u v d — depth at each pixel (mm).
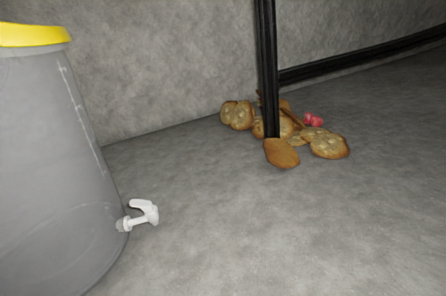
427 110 731
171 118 938
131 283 385
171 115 933
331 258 370
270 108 594
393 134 644
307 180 538
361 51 632
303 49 1031
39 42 268
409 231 391
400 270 344
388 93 890
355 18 1064
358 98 893
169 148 781
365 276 340
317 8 977
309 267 363
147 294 365
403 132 645
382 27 1141
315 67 594
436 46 1321
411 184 478
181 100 923
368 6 1064
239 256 398
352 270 349
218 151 713
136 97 859
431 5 1188
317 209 460
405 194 458
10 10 663
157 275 391
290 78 587
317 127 714
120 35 764
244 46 930
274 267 372
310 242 400
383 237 387
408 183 481
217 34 874
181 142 806
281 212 468
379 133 660
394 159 553
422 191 460
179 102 924
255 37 931
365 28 1107
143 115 894
